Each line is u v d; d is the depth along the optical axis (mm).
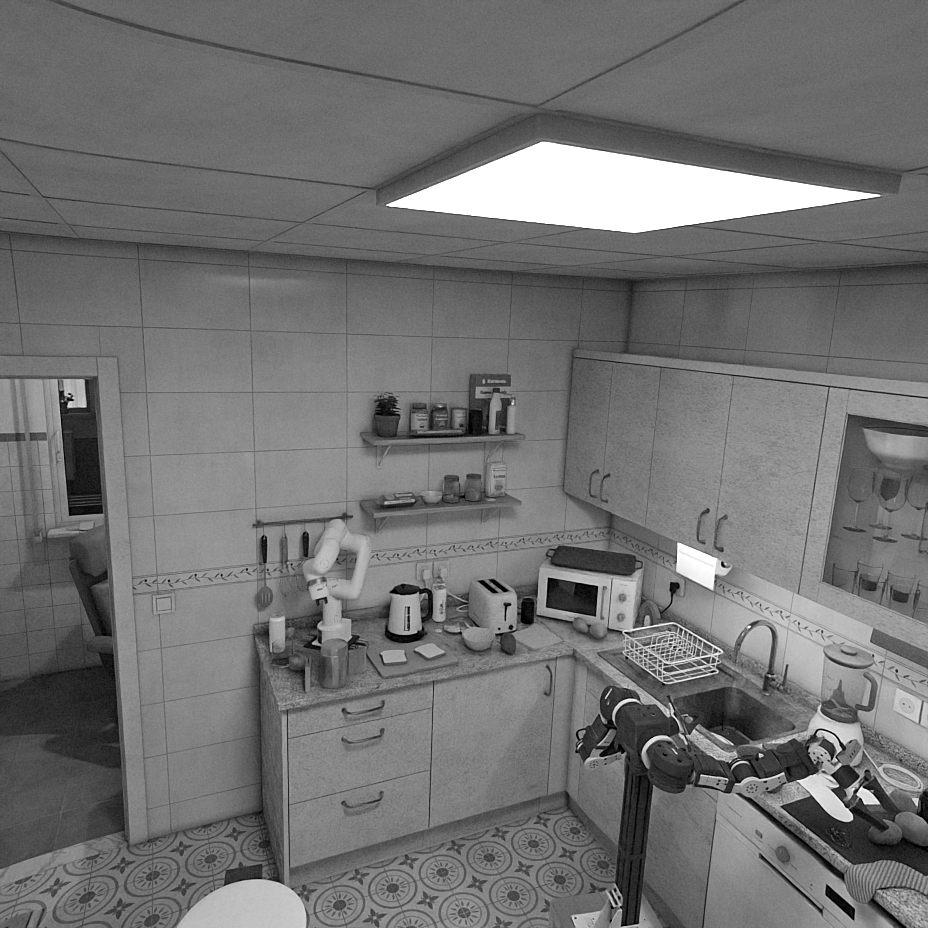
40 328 2564
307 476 3093
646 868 2816
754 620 2982
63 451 4293
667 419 2915
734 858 2366
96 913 2792
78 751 3740
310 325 2961
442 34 574
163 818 3153
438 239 2073
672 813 2652
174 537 2915
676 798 2626
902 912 1833
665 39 567
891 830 2018
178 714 3081
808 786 2258
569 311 3471
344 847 2901
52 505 4307
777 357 2800
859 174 983
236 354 2863
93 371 2654
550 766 3281
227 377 2867
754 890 2297
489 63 634
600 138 806
